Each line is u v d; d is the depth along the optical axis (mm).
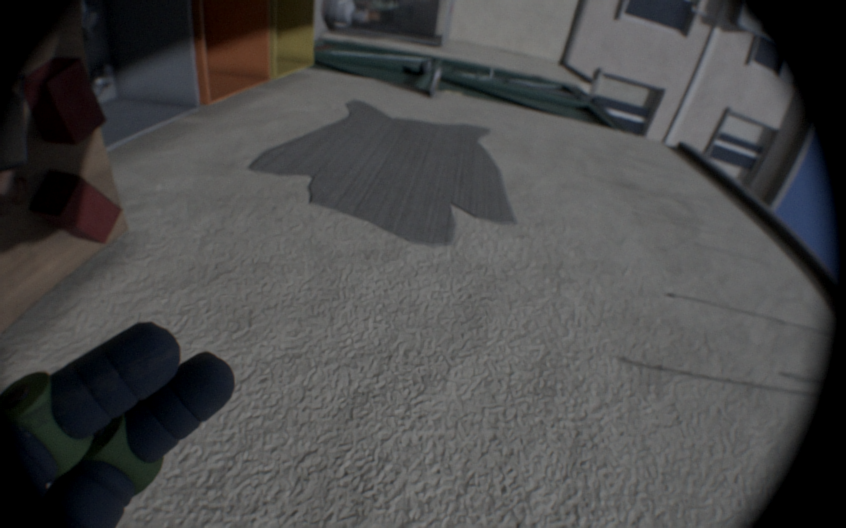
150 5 776
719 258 764
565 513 315
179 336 409
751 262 779
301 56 1539
